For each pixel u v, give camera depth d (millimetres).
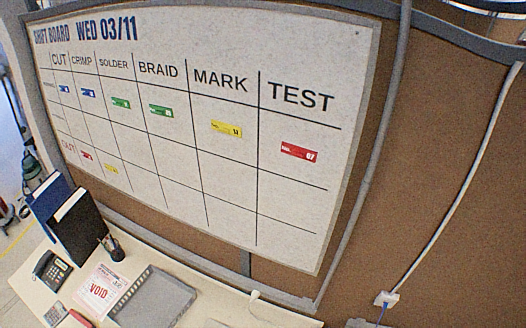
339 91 511
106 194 1300
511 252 497
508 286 557
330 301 980
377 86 483
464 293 654
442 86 417
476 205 496
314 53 489
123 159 995
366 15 415
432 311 774
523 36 3628
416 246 649
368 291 847
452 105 424
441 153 488
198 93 662
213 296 1189
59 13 725
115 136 934
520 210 433
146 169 958
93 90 841
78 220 1194
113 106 842
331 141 582
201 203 923
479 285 607
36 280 1112
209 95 651
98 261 1282
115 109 846
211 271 1134
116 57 711
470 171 460
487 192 464
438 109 445
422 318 822
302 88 542
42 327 1486
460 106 415
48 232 1266
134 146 912
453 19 4150
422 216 591
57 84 945
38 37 840
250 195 792
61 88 935
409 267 702
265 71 555
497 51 313
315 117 566
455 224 553
